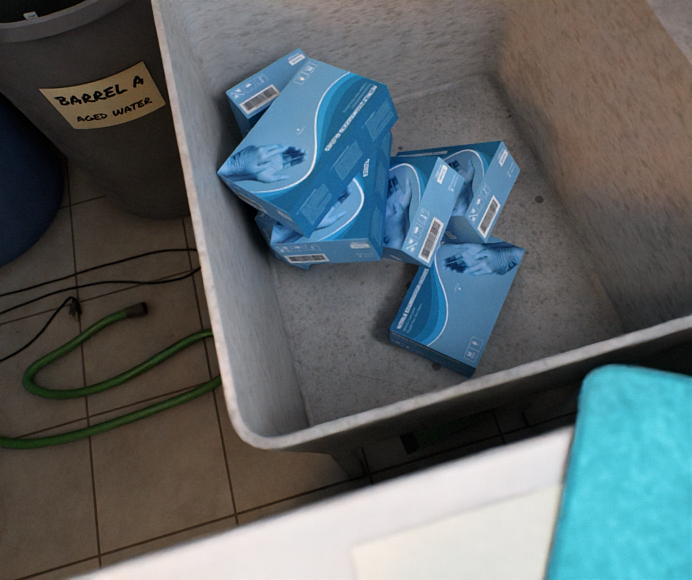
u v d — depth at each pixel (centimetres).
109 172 126.3
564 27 68.2
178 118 52.6
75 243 148.2
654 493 26.8
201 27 69.5
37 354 136.5
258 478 121.1
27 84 98.3
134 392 130.8
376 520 27.5
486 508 27.3
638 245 64.9
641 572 25.5
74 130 110.9
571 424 120.6
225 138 76.0
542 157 81.7
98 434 127.6
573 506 26.8
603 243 71.9
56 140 119.0
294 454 122.5
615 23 59.1
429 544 26.9
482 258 72.0
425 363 72.8
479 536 26.8
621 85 60.7
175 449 124.9
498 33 83.0
